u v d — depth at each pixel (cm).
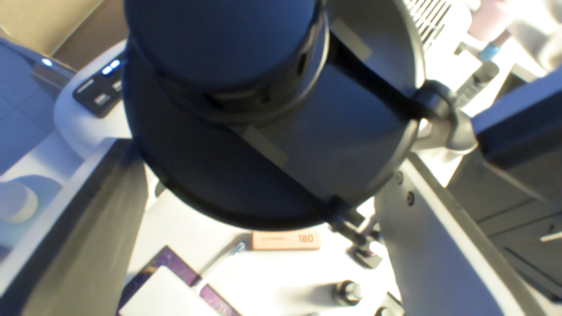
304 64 6.5
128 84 8.3
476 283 6.2
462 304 6.5
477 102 64.3
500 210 108.0
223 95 5.8
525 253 116.5
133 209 8.8
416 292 8.2
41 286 5.1
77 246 6.0
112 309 7.6
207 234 50.8
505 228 111.9
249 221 8.2
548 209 94.7
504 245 119.0
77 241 6.0
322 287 49.7
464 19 62.0
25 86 139.7
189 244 50.1
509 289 5.9
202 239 50.5
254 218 8.2
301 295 49.0
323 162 8.2
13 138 131.4
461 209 7.8
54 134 54.0
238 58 5.7
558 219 95.2
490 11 64.5
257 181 8.2
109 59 49.2
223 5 5.7
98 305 6.8
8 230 33.2
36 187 35.0
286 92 7.1
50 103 138.1
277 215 8.2
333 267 50.9
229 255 48.3
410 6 60.7
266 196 8.2
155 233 50.1
